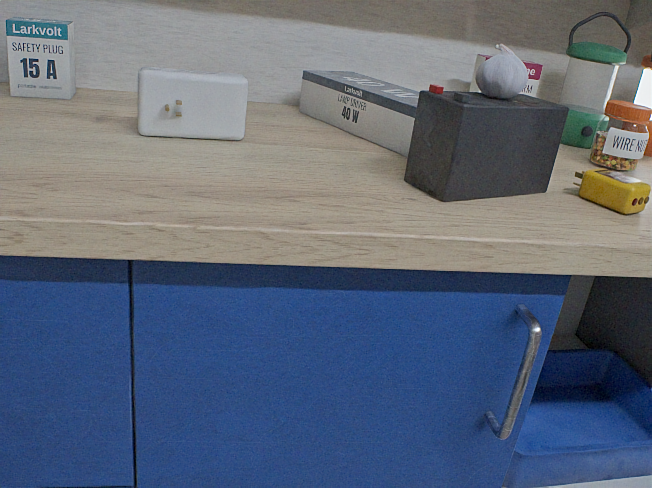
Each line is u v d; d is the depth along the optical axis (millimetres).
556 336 1186
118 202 472
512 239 506
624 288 1066
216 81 646
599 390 1022
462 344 573
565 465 787
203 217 466
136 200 481
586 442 891
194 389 543
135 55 853
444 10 900
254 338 530
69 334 498
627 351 1050
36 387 514
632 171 801
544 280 558
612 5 940
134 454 580
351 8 877
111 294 489
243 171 584
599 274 535
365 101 754
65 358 507
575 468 795
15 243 431
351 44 899
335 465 612
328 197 545
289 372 552
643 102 904
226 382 545
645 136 766
